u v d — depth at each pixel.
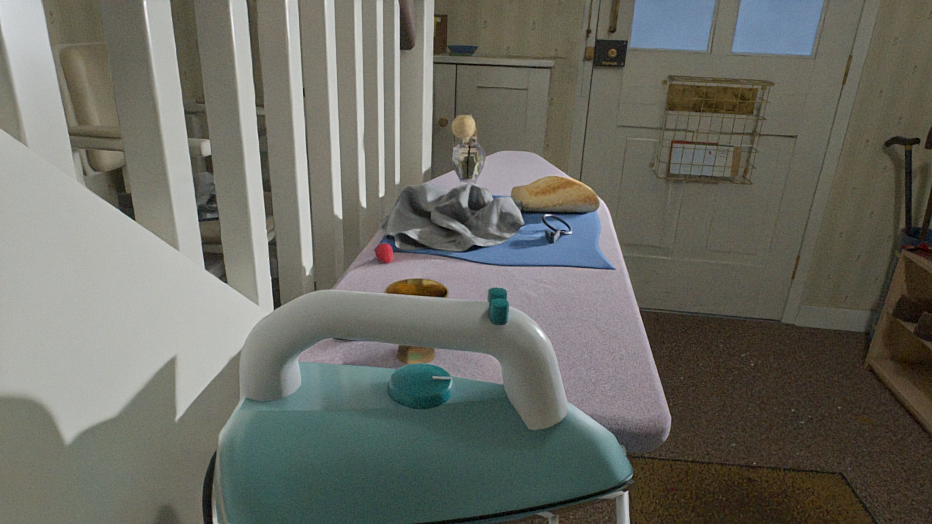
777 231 2.341
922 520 1.496
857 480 1.625
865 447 1.755
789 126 2.195
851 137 2.174
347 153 0.862
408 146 1.190
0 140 0.281
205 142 1.308
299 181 0.653
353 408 0.357
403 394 0.361
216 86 0.505
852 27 2.048
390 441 0.351
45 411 0.323
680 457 1.694
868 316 2.393
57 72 1.386
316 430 0.348
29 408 0.312
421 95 1.149
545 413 0.364
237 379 0.543
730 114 2.210
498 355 0.355
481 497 0.366
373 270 0.693
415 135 1.180
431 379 0.376
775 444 1.757
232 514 0.349
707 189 2.333
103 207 0.354
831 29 2.060
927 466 1.684
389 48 1.018
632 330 0.578
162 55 0.400
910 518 1.502
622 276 0.699
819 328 2.441
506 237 0.800
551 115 2.303
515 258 0.738
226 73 0.499
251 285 0.572
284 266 0.688
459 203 0.813
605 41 2.159
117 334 0.376
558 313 0.607
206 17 0.485
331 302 0.348
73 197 0.330
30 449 0.314
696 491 1.560
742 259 2.414
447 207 0.817
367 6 0.891
